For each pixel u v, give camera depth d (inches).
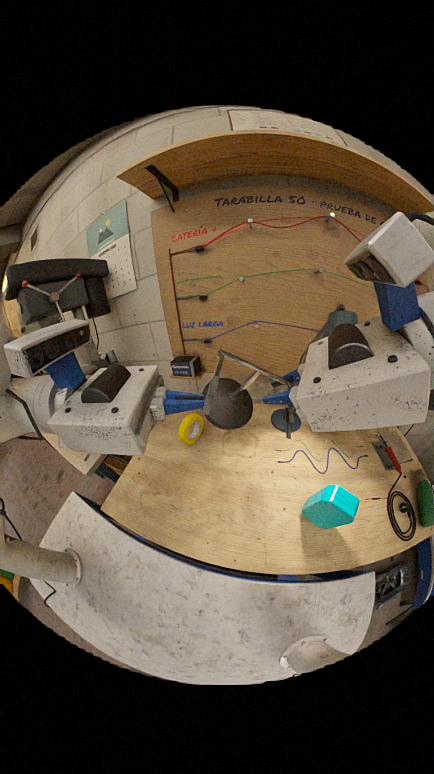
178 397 5.63
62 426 2.94
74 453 14.76
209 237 12.23
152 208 10.12
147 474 16.44
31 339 1.99
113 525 10.22
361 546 6.86
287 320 16.85
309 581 6.23
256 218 9.83
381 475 12.33
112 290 18.82
